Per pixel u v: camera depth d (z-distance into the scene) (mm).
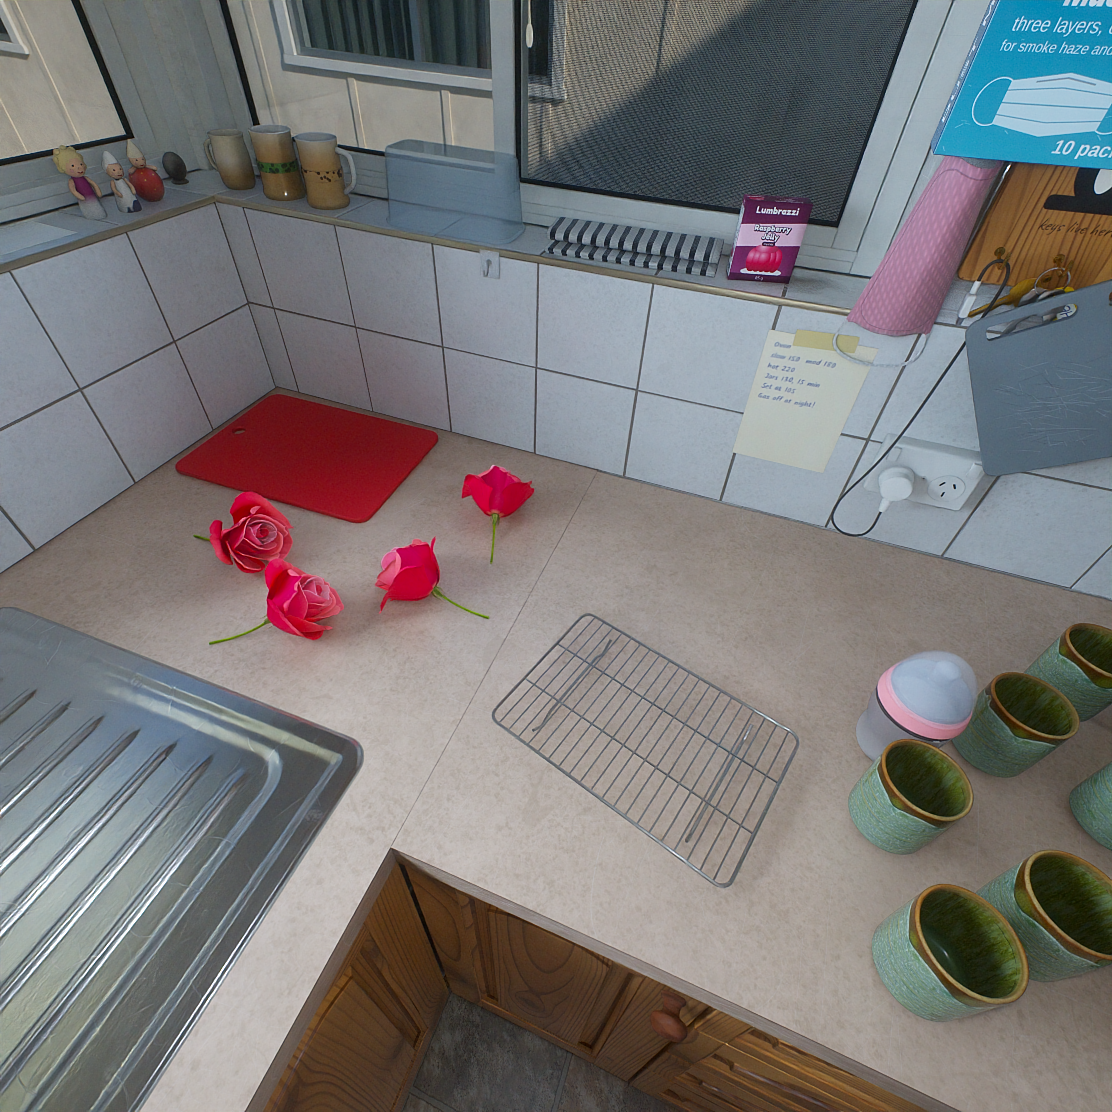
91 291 778
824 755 637
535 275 800
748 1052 626
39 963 495
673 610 771
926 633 760
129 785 591
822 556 852
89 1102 436
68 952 501
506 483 846
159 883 533
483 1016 1183
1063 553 794
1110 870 570
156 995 478
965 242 601
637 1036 781
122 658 686
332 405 1083
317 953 498
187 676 673
